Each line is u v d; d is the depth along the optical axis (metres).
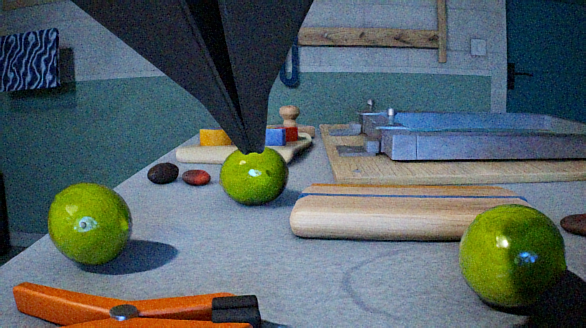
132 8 0.076
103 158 2.423
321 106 2.361
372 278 0.284
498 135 0.573
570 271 0.267
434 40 2.270
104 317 0.200
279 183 0.426
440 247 0.330
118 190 0.501
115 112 2.377
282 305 0.251
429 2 2.256
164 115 2.378
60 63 2.330
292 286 0.275
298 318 0.237
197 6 0.084
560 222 0.343
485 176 0.510
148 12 0.077
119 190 0.501
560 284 0.251
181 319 0.207
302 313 0.242
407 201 0.360
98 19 0.077
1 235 2.357
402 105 2.354
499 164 0.564
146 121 2.384
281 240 0.354
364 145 0.661
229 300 0.210
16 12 2.274
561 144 0.572
